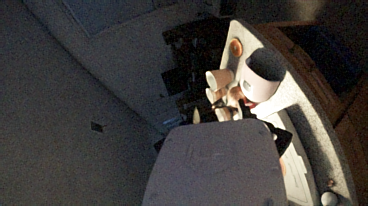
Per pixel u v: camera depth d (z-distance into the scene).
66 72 1.215
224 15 1.401
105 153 1.537
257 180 0.056
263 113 0.441
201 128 0.114
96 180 1.132
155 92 3.198
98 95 1.910
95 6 1.032
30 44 0.656
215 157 0.081
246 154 0.074
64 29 1.027
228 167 0.070
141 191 1.992
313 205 0.213
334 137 0.186
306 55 0.270
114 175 1.504
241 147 0.080
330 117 0.226
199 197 0.058
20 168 0.402
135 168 2.219
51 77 0.943
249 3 1.031
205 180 0.066
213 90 0.593
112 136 1.913
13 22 0.405
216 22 1.654
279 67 0.290
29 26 0.613
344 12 0.299
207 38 1.721
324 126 0.202
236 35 0.406
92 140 1.375
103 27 1.319
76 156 1.008
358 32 0.273
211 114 3.958
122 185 1.562
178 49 1.884
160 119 4.990
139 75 2.425
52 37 0.989
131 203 1.524
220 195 0.056
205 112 3.509
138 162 2.474
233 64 0.516
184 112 3.764
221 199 0.054
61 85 1.086
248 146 0.079
